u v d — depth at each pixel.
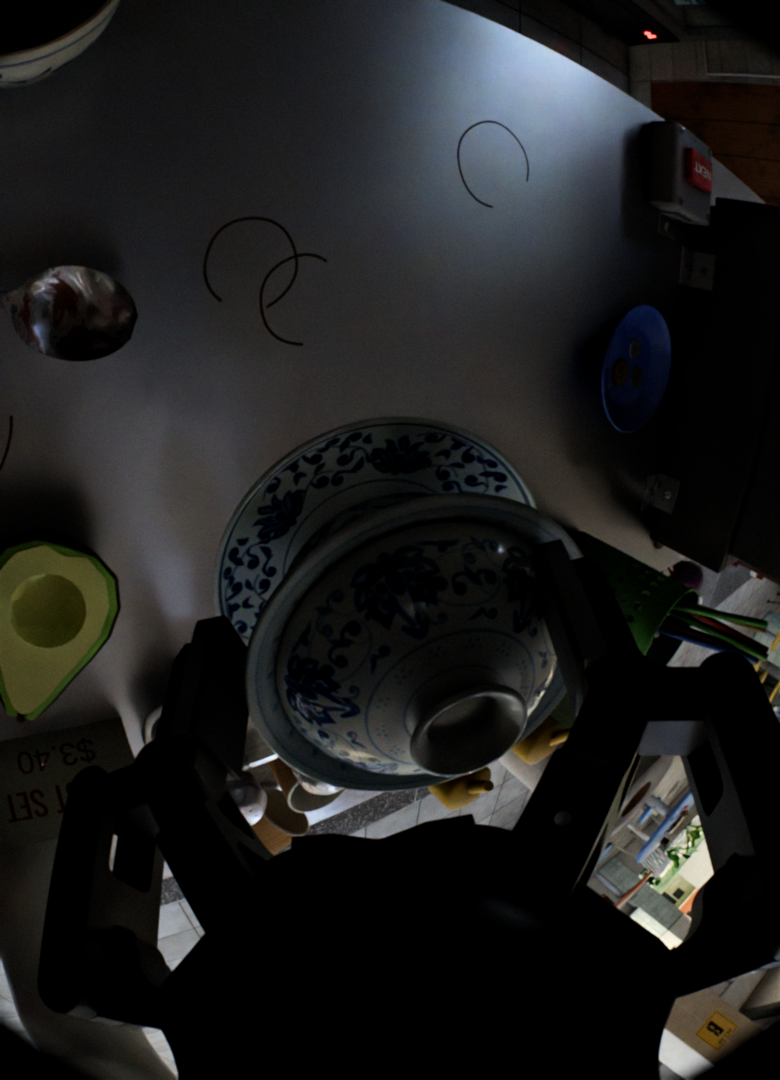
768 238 0.379
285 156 0.231
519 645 0.132
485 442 0.171
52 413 0.224
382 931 0.068
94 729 0.296
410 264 0.300
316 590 0.129
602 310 0.410
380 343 0.312
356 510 0.149
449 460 0.180
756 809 0.063
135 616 0.292
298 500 0.174
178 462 0.273
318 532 0.151
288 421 0.300
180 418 0.264
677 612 0.451
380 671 0.124
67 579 0.236
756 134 1.097
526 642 0.133
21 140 0.155
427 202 0.287
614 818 0.085
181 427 0.266
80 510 0.251
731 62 1.021
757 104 1.035
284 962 0.059
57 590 0.240
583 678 0.101
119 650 0.293
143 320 0.232
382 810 2.246
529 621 0.132
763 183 1.162
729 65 1.034
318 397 0.305
